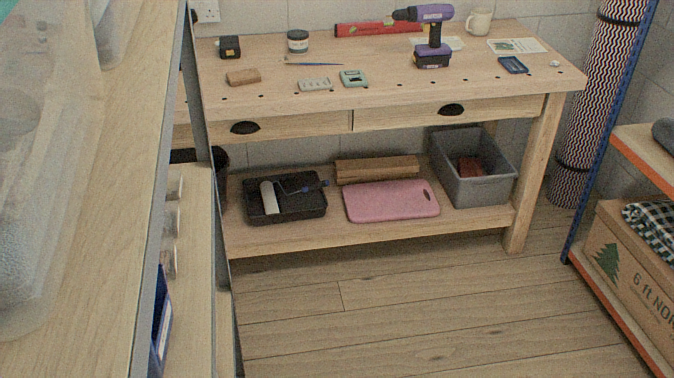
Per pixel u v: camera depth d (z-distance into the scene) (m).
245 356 2.098
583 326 2.214
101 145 0.603
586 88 2.453
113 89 0.708
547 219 2.741
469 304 2.305
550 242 2.608
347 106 1.875
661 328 1.972
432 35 1.975
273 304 2.302
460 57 2.111
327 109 1.869
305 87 1.900
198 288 1.038
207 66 2.043
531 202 2.361
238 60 2.085
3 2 0.304
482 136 2.637
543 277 2.428
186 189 1.282
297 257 2.525
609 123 2.070
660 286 1.956
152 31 0.866
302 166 2.726
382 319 2.241
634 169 2.625
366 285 2.388
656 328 1.997
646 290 2.029
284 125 1.941
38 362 0.382
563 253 2.476
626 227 2.125
